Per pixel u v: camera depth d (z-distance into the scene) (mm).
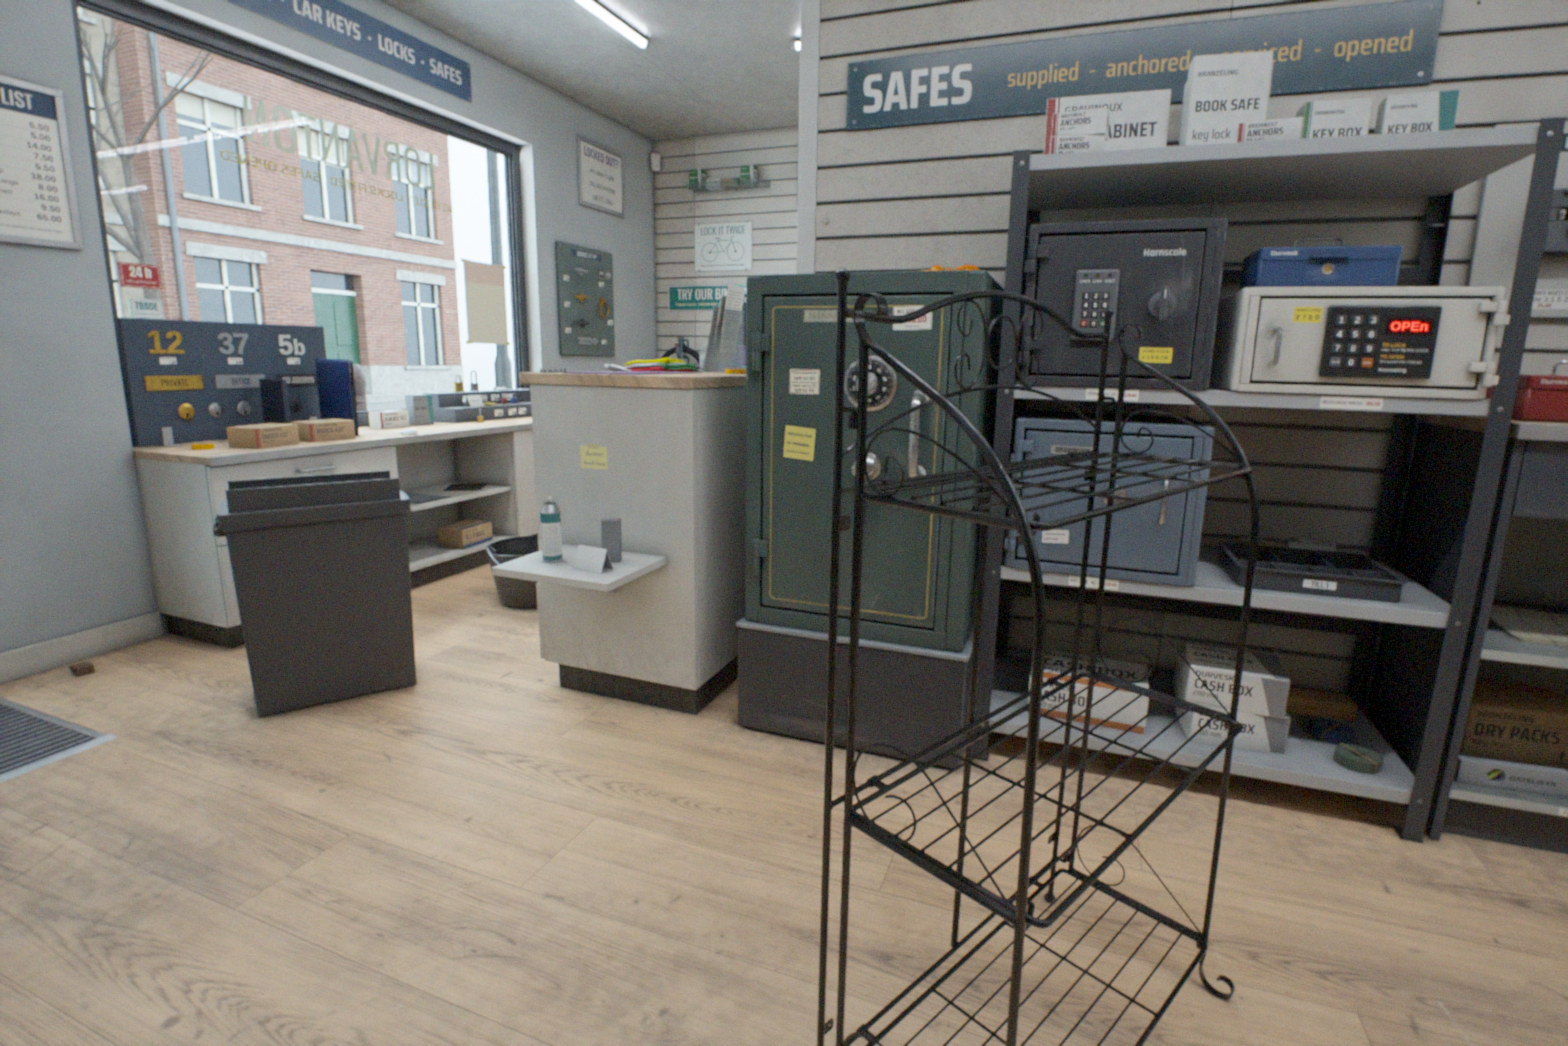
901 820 1583
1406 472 1753
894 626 1770
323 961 1174
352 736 1882
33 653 2180
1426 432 1718
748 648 1910
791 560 1835
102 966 1144
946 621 1724
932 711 1761
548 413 2009
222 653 2380
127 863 1383
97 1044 1010
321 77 2949
